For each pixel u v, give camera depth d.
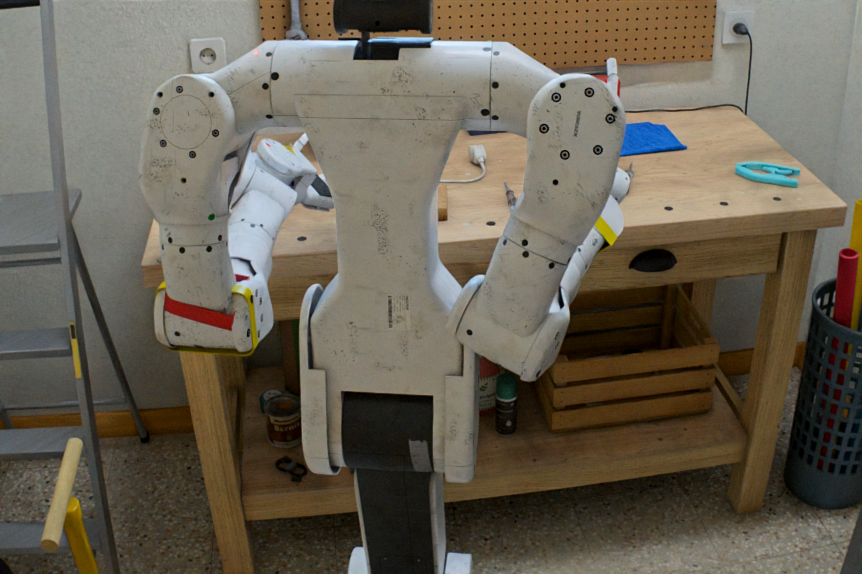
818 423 2.198
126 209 2.327
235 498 2.031
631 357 2.161
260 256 1.334
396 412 1.197
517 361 1.124
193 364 1.871
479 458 2.160
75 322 1.914
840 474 2.215
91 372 2.509
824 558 2.125
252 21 2.178
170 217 1.122
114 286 2.411
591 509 2.328
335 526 2.292
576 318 2.447
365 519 1.311
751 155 2.116
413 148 1.086
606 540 2.229
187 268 1.139
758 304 2.727
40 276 2.369
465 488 2.137
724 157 2.108
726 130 2.253
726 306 2.712
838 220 1.893
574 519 2.299
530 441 2.210
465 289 1.150
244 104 1.089
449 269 1.873
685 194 1.941
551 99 1.034
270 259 1.366
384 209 1.112
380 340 1.167
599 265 1.919
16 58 2.128
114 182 2.293
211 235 1.139
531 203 1.059
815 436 2.449
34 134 2.211
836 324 2.073
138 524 2.285
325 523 2.302
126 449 2.548
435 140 1.081
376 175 1.100
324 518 2.318
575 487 2.404
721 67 2.393
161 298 1.194
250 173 1.426
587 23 2.271
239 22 2.175
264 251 1.346
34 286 2.378
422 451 1.194
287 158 1.524
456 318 1.140
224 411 1.932
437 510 1.311
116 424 2.575
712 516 2.283
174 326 1.191
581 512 2.320
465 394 1.164
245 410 2.328
